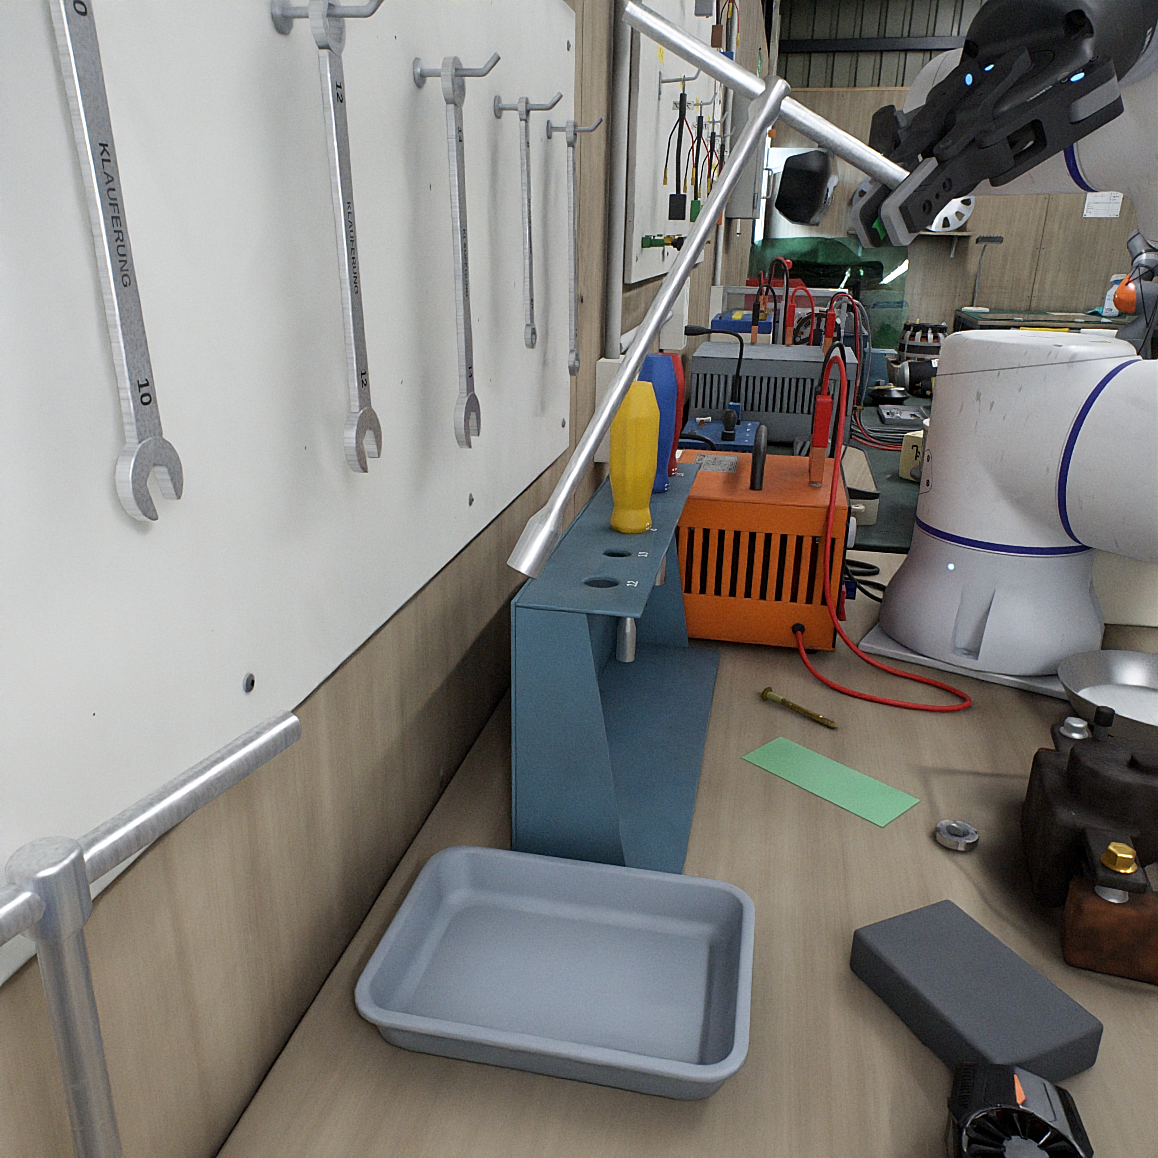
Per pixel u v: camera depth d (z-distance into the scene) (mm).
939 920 529
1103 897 522
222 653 373
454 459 624
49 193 268
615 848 576
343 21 381
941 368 875
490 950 532
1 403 257
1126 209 6296
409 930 519
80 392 286
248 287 369
